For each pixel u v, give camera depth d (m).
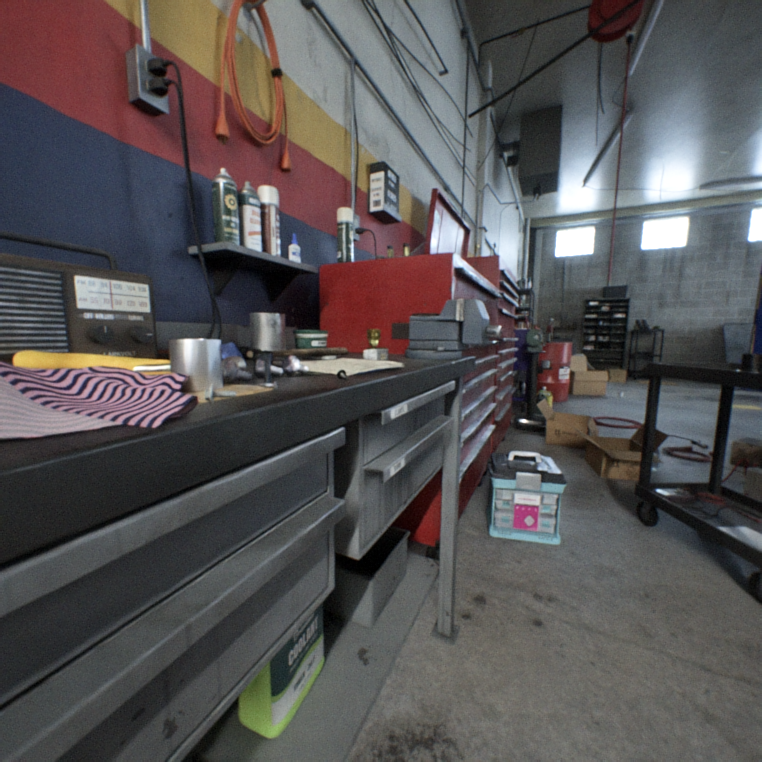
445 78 2.870
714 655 1.090
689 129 5.153
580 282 9.139
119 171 0.829
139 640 0.231
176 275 0.968
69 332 0.568
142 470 0.213
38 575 0.172
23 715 0.185
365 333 1.406
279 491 0.368
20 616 0.190
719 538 1.402
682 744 0.850
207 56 1.008
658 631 1.177
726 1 3.193
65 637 0.208
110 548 0.199
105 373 0.343
